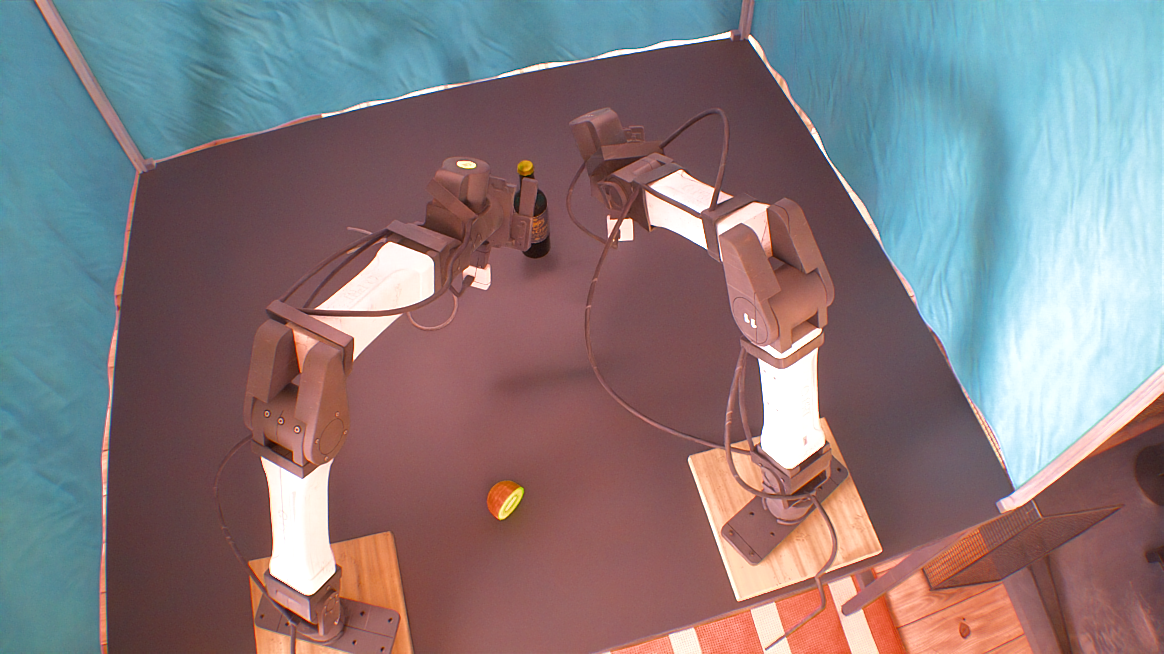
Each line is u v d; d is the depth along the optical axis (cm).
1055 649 161.1
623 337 118.3
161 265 129.5
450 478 106.1
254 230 133.1
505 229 99.9
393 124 147.1
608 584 97.3
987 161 93.6
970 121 94.3
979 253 100.0
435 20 139.0
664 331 118.7
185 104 137.3
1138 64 63.2
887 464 105.0
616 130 91.9
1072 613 165.6
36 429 90.6
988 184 94.0
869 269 124.3
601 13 147.8
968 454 105.1
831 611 171.5
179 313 123.3
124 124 135.3
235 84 136.6
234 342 119.7
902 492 102.5
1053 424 91.1
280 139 146.4
